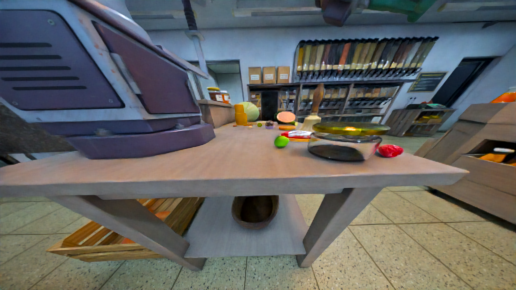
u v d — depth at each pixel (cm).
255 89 242.7
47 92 13.0
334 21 18.9
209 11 158.4
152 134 17.3
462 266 49.2
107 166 15.1
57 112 14.6
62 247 40.0
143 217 27.0
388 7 17.4
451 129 100.1
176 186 12.3
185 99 24.6
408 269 48.8
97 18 11.5
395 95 231.6
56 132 16.4
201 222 51.6
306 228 47.7
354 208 21.0
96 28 11.3
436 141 114.9
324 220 26.5
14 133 76.2
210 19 172.0
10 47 10.8
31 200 95.2
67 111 14.5
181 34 194.5
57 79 12.4
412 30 196.4
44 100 13.5
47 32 10.4
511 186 60.2
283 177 11.8
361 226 67.1
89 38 11.0
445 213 73.8
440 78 238.2
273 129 41.7
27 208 87.0
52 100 13.5
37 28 10.2
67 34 10.5
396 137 265.1
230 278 47.5
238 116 54.0
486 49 212.8
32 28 10.2
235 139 28.1
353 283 45.3
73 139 15.5
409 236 61.2
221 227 49.1
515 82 220.0
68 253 40.7
